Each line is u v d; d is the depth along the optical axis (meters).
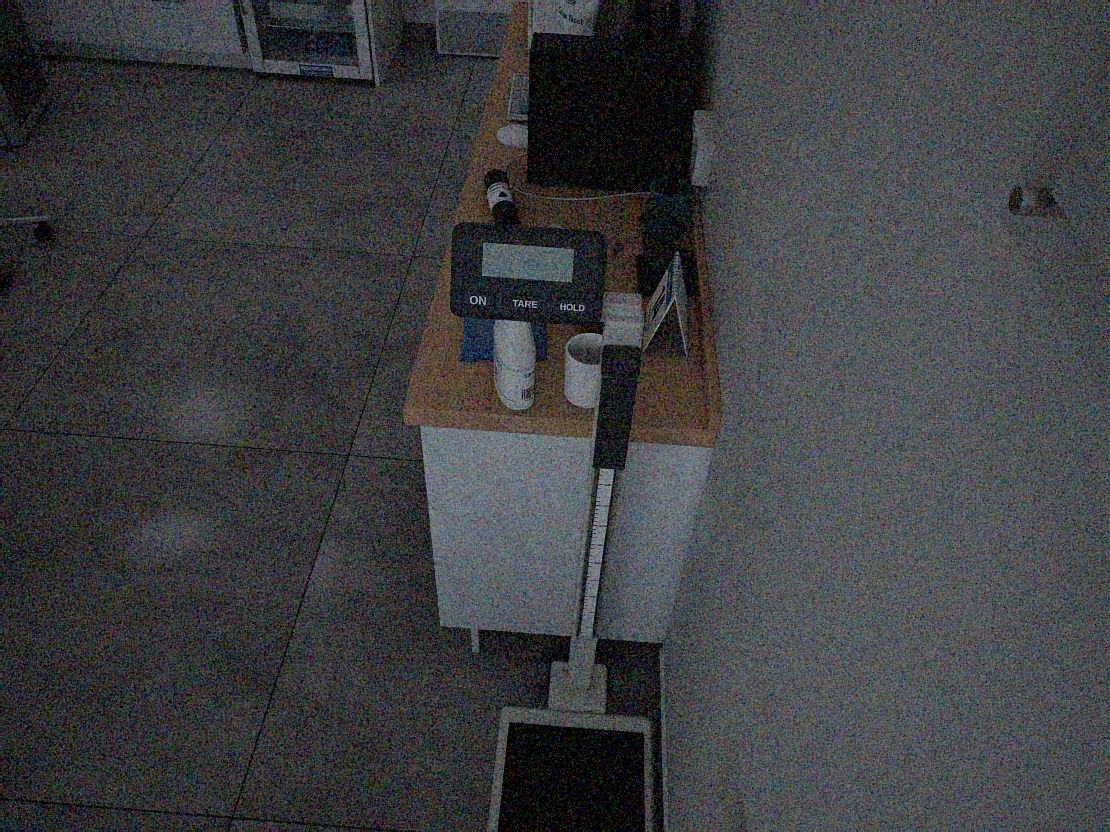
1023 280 0.453
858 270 0.723
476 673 1.836
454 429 1.372
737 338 1.238
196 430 2.303
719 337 1.393
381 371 2.502
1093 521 0.378
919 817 0.529
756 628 0.990
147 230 2.960
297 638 1.877
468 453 1.410
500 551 1.599
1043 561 0.415
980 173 0.512
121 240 2.911
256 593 1.953
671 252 1.584
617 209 1.790
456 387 1.383
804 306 0.886
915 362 0.588
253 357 2.520
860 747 0.637
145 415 2.334
